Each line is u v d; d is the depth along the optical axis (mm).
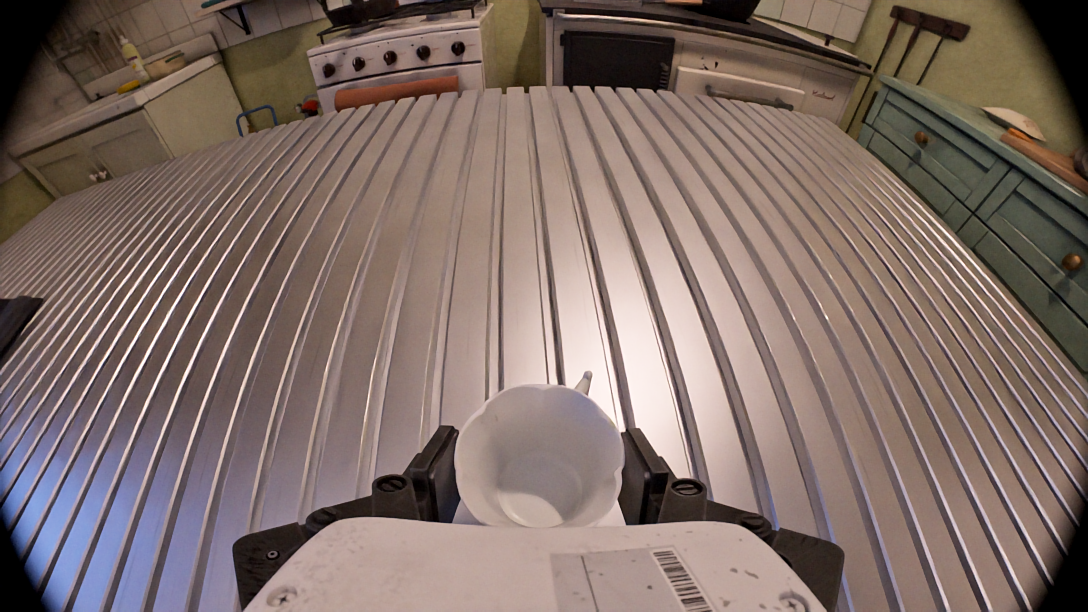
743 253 283
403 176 355
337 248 300
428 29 770
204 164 455
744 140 428
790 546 73
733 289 270
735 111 500
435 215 311
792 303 250
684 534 66
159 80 830
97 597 110
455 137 408
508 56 1334
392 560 55
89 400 187
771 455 181
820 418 192
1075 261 314
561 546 63
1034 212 386
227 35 1033
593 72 848
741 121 474
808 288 262
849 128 1324
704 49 797
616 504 171
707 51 801
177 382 204
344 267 274
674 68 850
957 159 529
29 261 324
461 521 165
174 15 903
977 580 116
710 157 386
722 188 344
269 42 1114
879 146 751
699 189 340
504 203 319
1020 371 200
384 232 299
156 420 184
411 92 843
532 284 260
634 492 114
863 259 288
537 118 439
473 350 227
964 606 110
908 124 641
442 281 268
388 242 290
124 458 165
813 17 1082
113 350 224
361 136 432
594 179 344
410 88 832
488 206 317
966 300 256
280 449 182
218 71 1103
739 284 262
